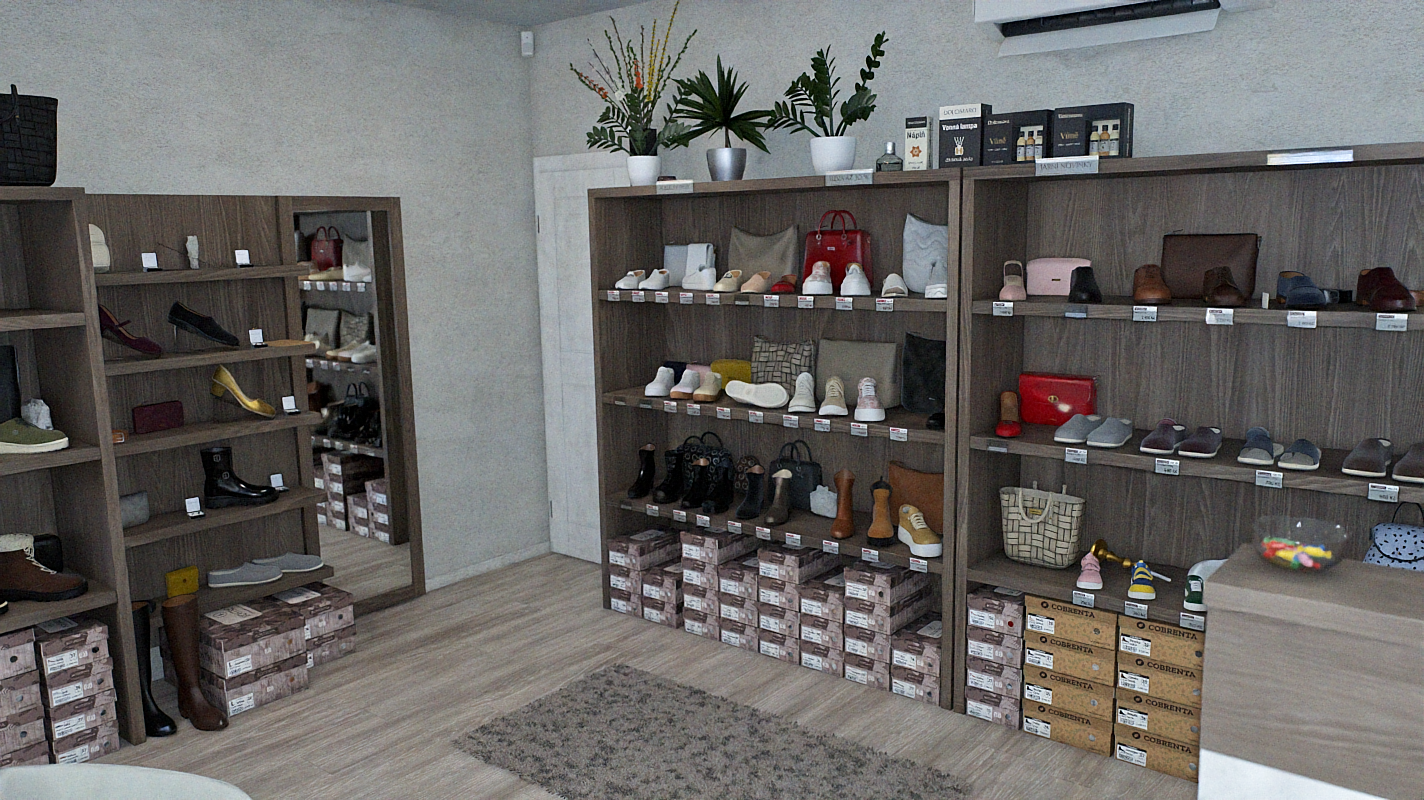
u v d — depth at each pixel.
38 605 3.363
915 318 4.068
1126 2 3.257
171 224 3.986
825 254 4.150
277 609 4.024
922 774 3.253
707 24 4.545
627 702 3.787
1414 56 2.988
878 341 4.186
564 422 5.438
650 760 3.378
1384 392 3.119
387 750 3.511
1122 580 3.446
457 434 5.131
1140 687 3.272
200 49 4.038
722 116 4.120
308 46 4.373
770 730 3.558
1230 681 1.690
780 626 4.153
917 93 3.968
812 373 4.315
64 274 3.406
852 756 3.371
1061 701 3.444
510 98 5.206
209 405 4.156
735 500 4.558
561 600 4.904
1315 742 1.623
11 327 3.190
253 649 3.818
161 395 4.011
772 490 4.472
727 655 4.233
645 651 4.290
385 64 4.656
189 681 3.742
